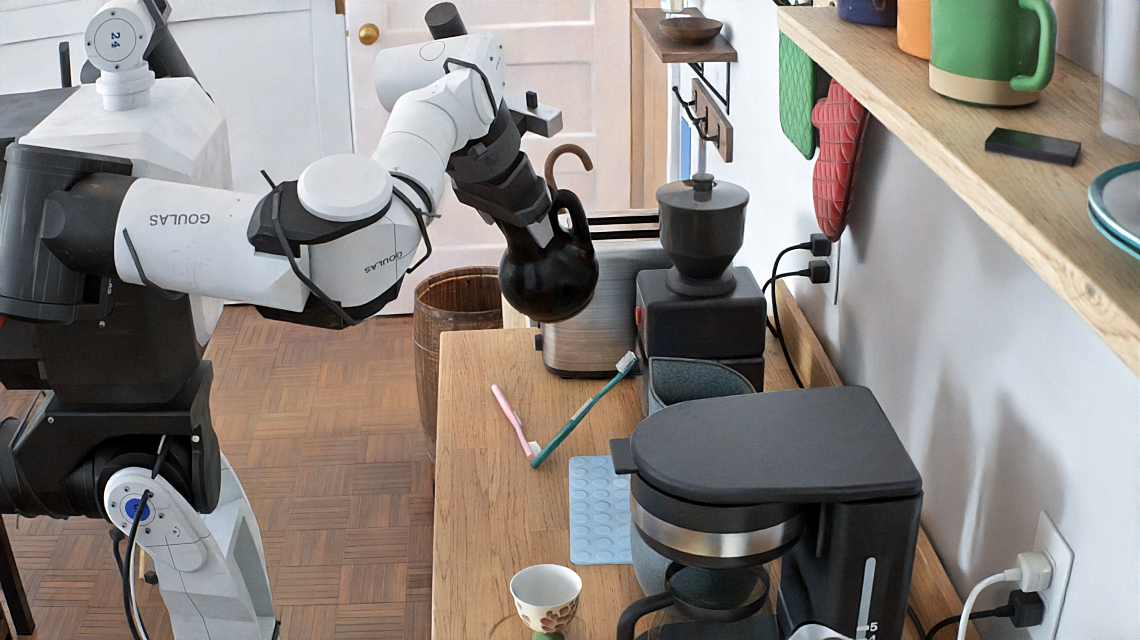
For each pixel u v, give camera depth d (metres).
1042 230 0.581
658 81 3.906
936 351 1.302
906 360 1.405
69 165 0.993
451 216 4.004
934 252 1.292
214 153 1.262
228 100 3.921
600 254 1.676
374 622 2.691
